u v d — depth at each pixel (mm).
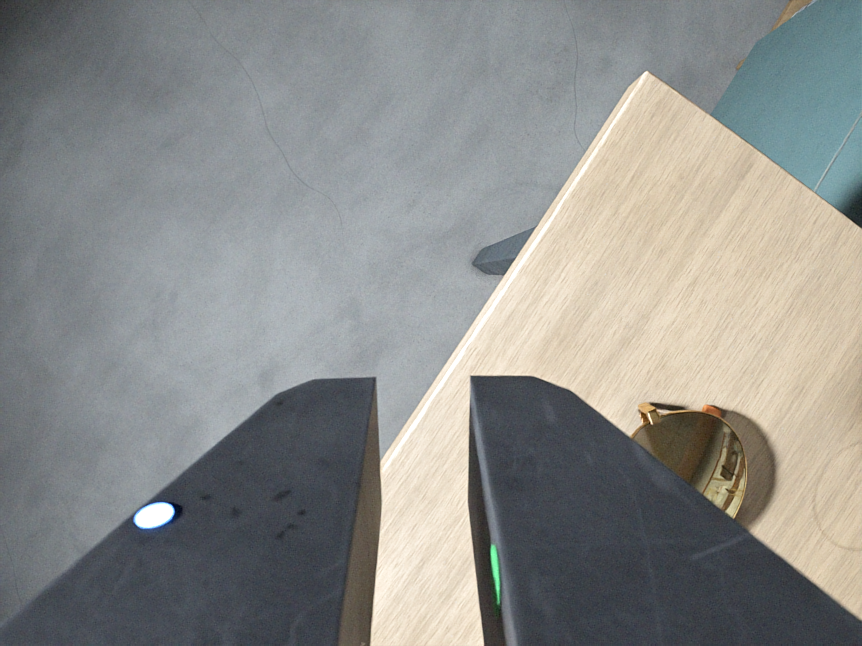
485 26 1076
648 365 257
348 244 1099
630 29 1077
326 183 1092
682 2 1074
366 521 74
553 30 1077
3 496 1125
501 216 1097
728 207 253
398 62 1079
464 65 1080
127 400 1114
